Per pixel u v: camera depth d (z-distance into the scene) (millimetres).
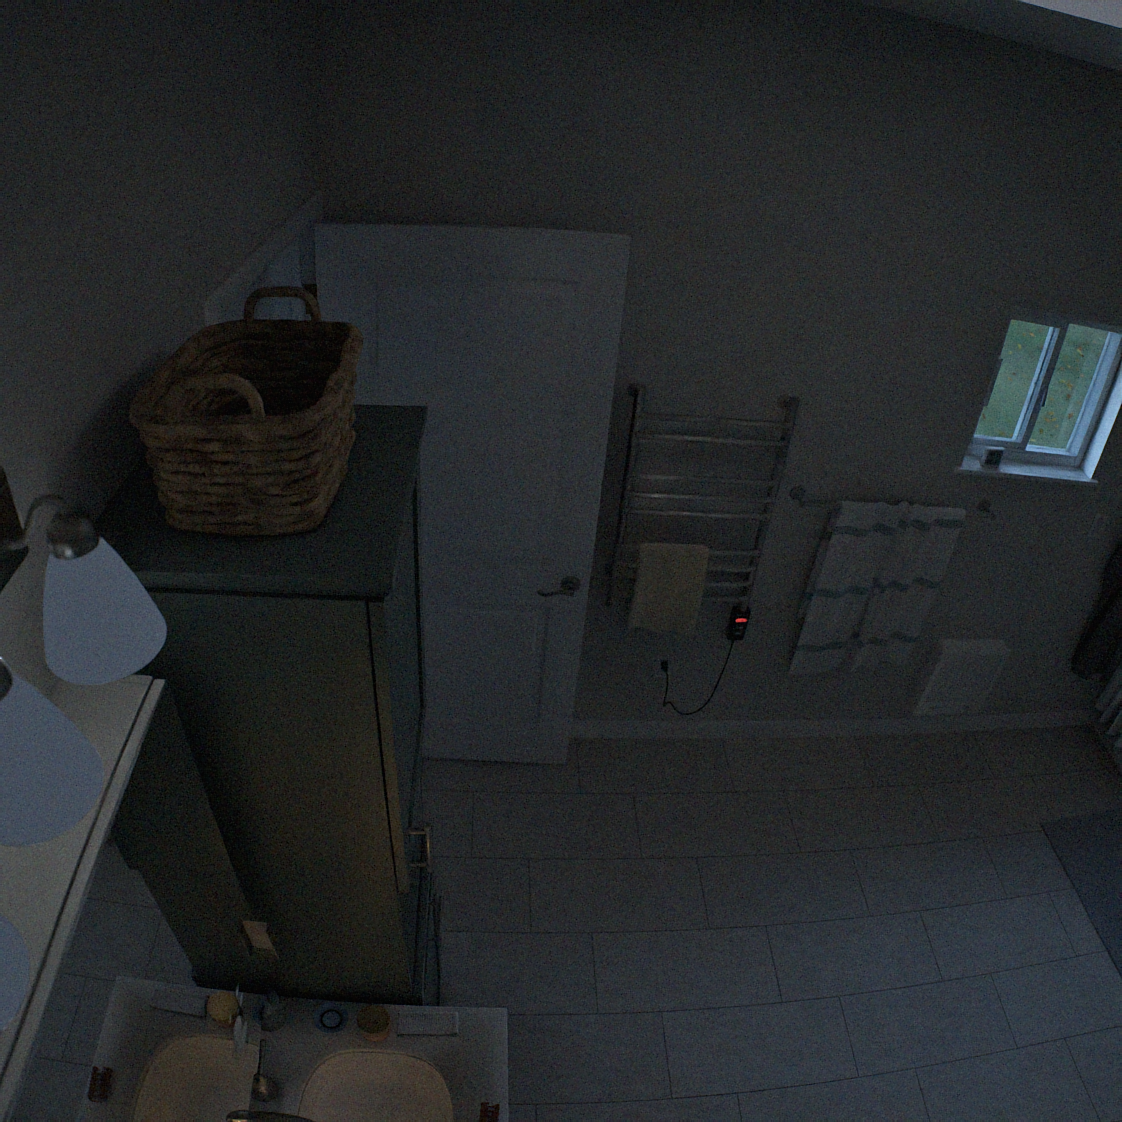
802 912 2713
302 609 921
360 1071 1506
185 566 894
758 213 2141
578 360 2217
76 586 678
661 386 2454
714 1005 2413
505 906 2684
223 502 921
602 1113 2101
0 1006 437
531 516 2519
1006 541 2856
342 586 903
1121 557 2838
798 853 2925
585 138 2010
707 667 3160
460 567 2630
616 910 2699
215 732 1041
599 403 2294
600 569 2856
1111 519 2813
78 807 586
